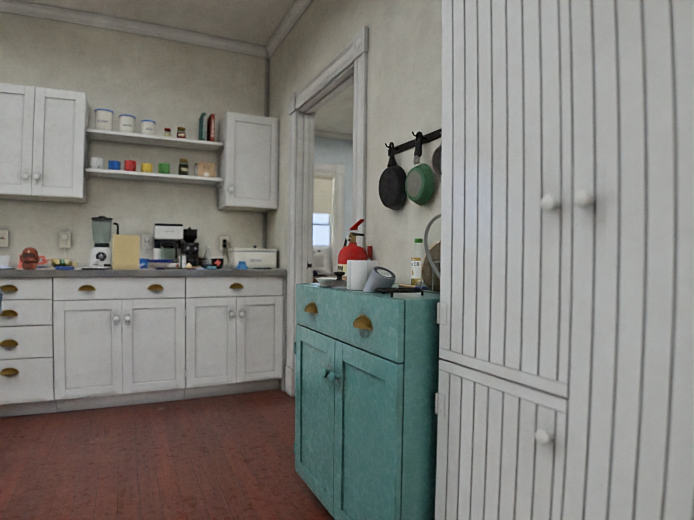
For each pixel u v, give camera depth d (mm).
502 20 984
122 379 3009
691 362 639
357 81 2327
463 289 1109
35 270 2604
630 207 728
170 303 2976
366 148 2266
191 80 3575
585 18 797
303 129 3207
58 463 2052
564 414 839
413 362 1195
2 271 2526
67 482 1879
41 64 3099
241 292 3189
